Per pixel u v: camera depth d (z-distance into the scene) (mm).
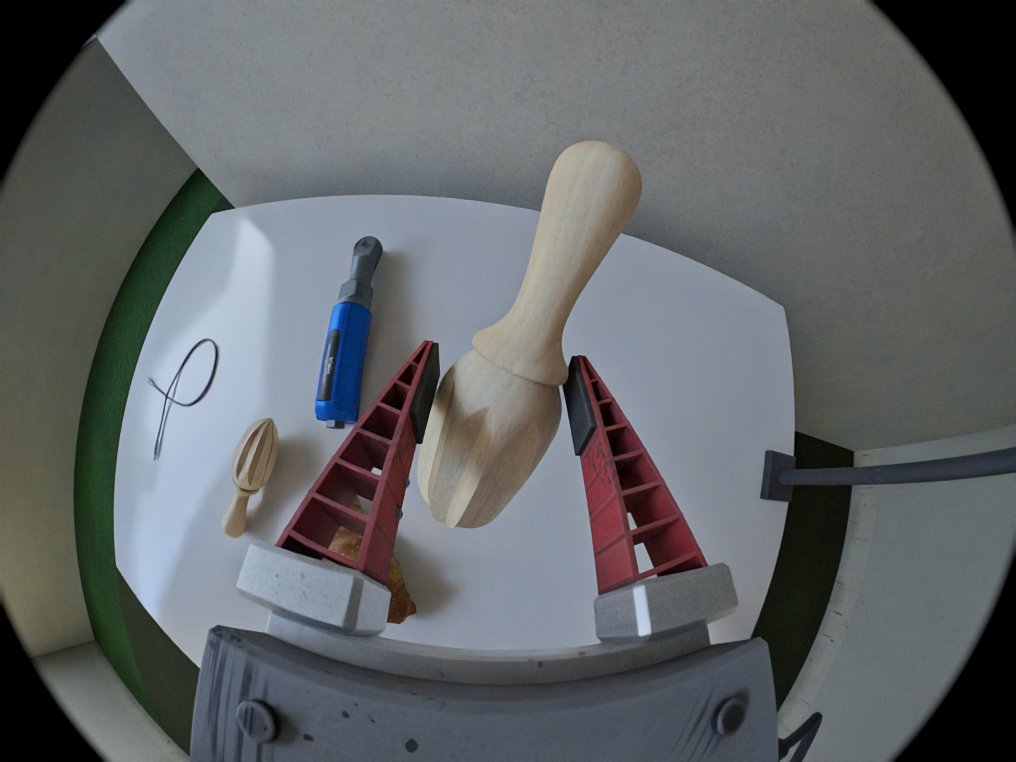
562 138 289
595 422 75
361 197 333
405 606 202
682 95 172
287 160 349
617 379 272
